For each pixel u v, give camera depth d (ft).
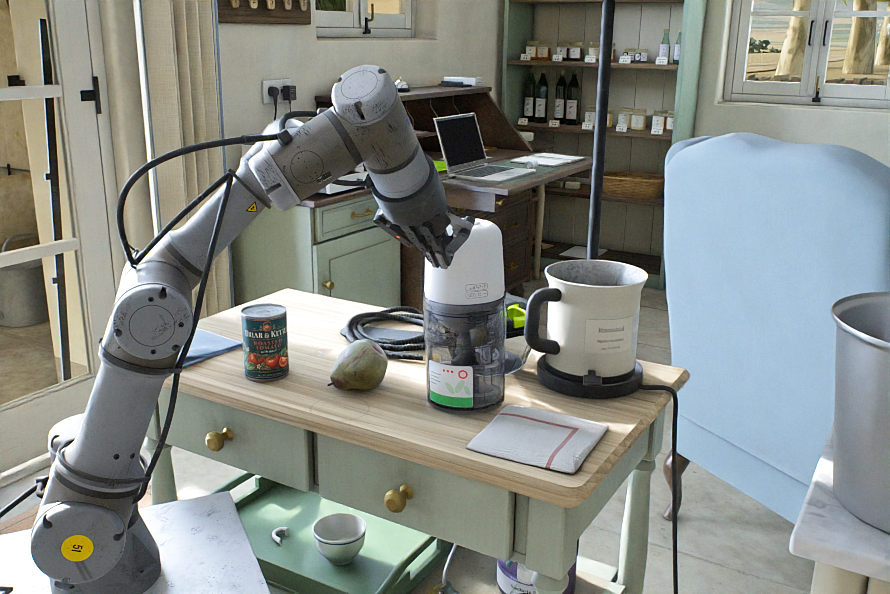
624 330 3.978
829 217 5.367
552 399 4.001
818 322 5.679
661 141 15.149
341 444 3.843
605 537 7.476
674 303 6.971
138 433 2.879
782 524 7.710
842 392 2.889
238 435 4.184
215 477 8.388
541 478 3.288
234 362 4.395
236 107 9.993
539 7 15.689
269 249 9.838
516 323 4.147
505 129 13.431
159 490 4.715
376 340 4.647
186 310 2.730
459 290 3.663
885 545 2.767
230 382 4.145
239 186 3.050
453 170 10.869
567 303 3.970
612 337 3.960
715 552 7.279
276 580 4.610
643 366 4.414
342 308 5.274
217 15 9.081
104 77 8.588
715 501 8.077
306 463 3.995
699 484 8.379
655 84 14.958
